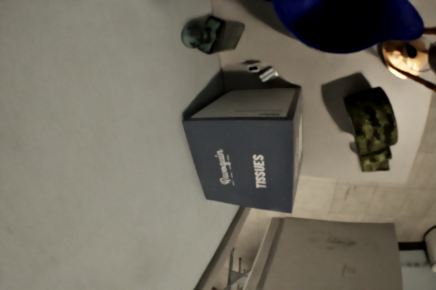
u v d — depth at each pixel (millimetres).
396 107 200
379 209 1106
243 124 173
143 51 152
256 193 209
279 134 164
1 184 54
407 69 163
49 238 80
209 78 262
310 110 261
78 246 101
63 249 89
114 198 137
